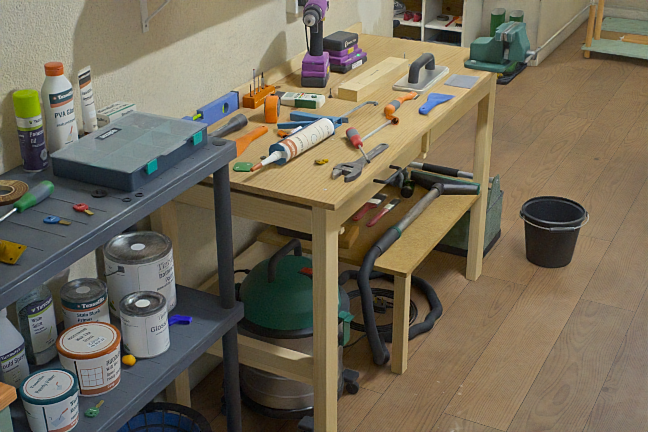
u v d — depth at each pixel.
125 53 2.352
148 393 2.071
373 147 2.487
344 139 2.537
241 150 2.459
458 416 2.815
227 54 2.757
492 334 3.197
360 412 2.833
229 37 2.748
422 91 2.844
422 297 3.408
